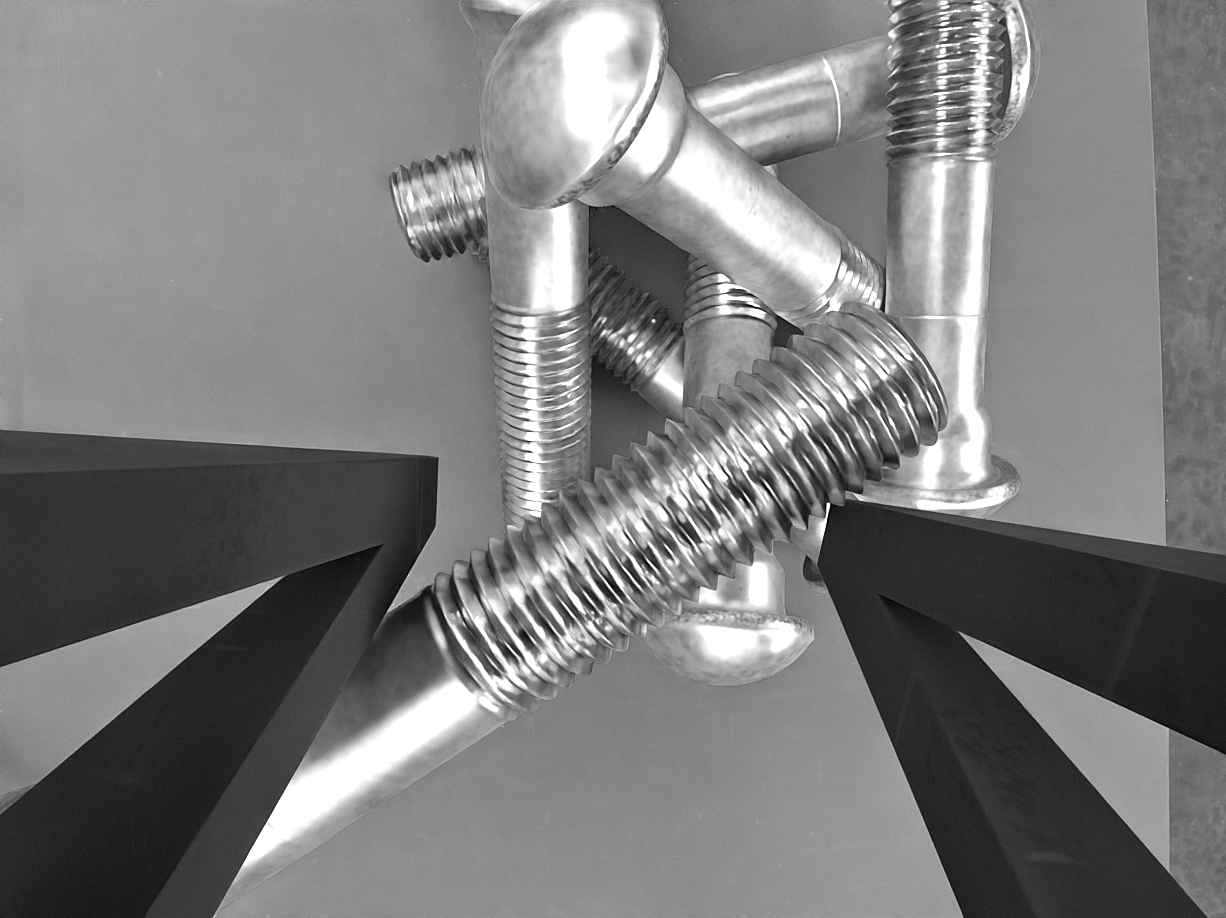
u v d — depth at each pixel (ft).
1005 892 0.202
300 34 0.594
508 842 0.645
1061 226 0.655
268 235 0.601
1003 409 0.660
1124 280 0.663
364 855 0.635
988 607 0.220
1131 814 0.693
